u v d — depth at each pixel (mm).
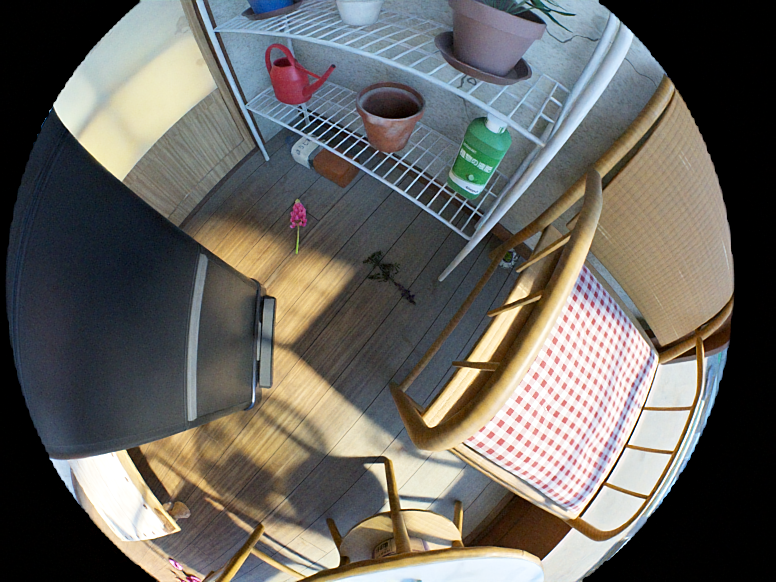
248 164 929
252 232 854
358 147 942
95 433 163
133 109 418
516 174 558
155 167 624
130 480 456
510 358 214
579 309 373
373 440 695
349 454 683
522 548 418
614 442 308
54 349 129
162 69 405
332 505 637
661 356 374
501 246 694
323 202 880
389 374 744
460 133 613
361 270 820
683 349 299
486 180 494
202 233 856
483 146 415
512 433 330
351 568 215
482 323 779
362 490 653
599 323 370
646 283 351
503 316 412
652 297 351
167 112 527
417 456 681
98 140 373
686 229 219
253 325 714
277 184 901
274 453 679
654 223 280
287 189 895
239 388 601
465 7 187
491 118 370
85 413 157
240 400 599
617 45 77
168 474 630
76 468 398
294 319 782
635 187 279
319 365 749
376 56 294
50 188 111
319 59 647
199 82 543
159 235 332
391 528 448
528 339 214
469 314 786
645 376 338
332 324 779
